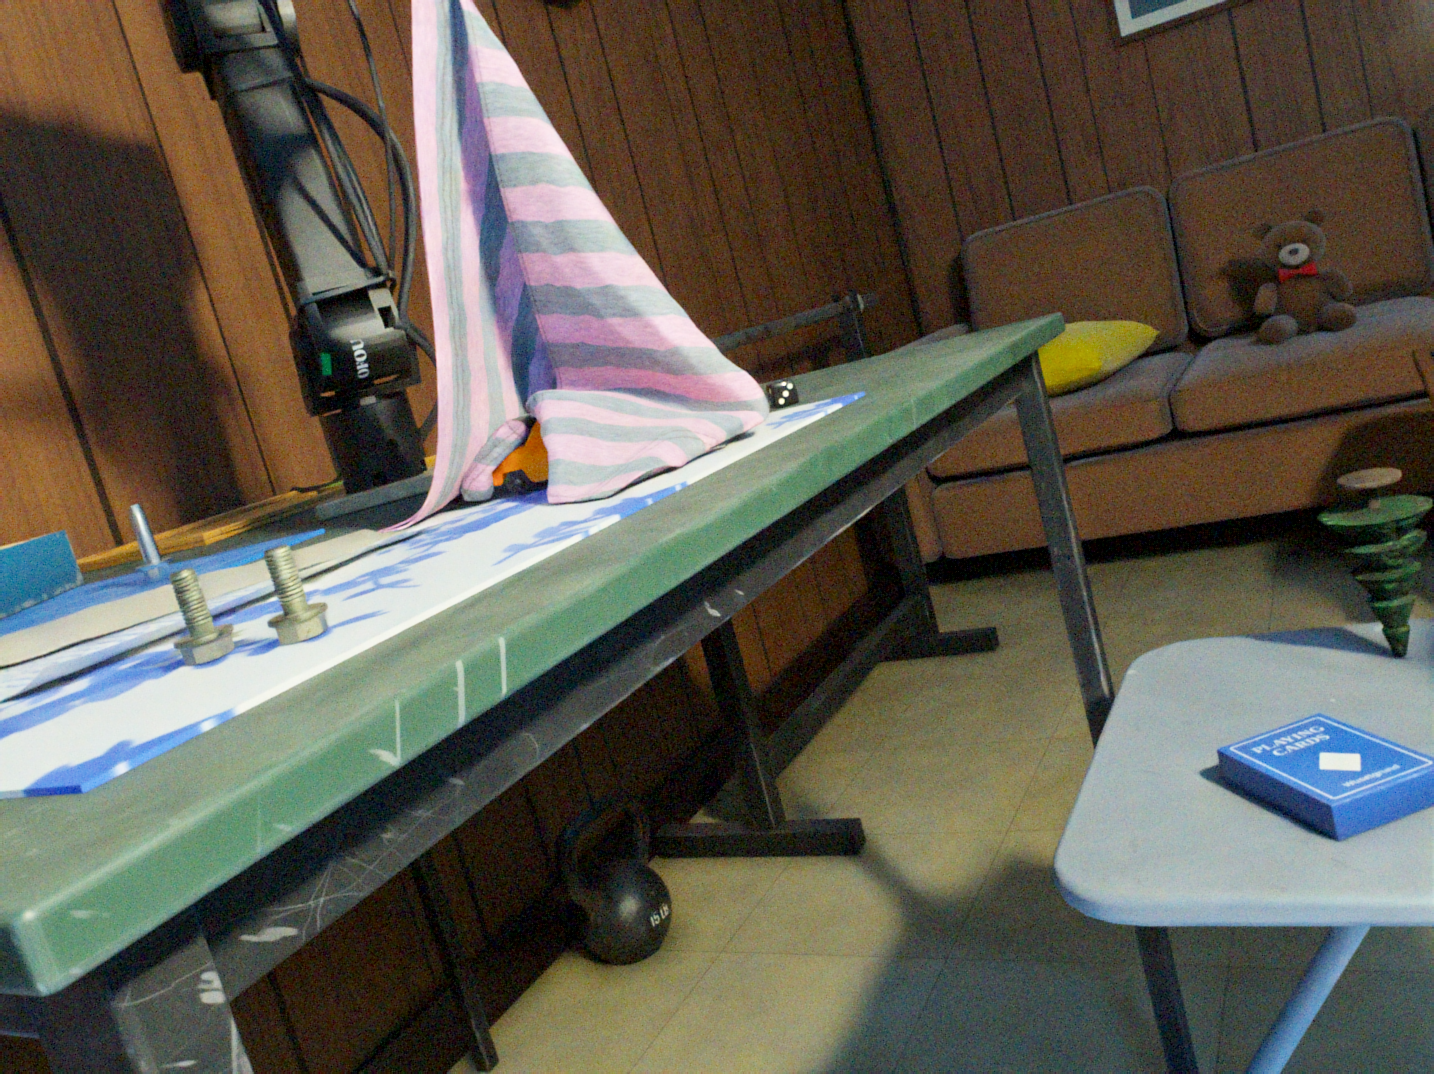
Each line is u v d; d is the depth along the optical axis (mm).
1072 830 649
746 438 585
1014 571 2931
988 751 1915
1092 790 688
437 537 523
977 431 2534
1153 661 858
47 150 1173
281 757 234
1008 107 3167
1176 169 3024
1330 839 573
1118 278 2876
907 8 3218
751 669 2246
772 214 2660
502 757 334
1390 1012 1098
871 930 1480
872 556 2852
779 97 2800
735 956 1506
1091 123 3086
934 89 3241
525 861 1614
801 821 1750
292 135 849
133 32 1281
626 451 533
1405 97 2769
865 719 2206
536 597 328
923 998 1312
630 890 1540
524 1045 1435
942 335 3015
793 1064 1260
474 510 598
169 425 1243
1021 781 1776
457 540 491
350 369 824
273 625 345
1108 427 2388
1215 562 2568
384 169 1588
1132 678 837
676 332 571
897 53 3261
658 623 414
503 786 333
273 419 1362
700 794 2004
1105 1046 1157
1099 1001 1226
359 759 248
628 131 2164
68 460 1141
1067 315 2931
